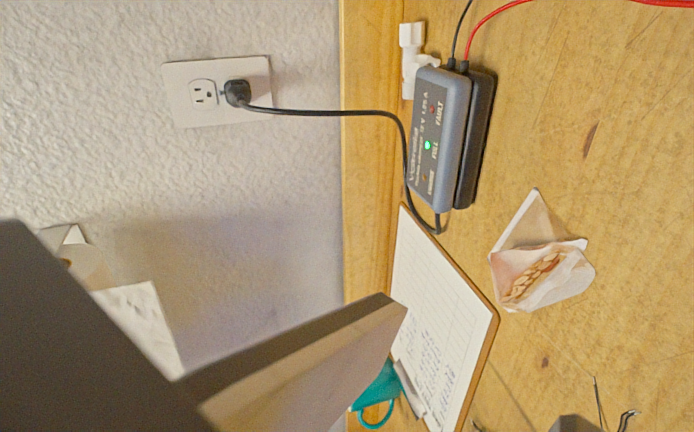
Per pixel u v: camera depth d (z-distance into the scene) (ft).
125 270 1.728
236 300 1.996
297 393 0.168
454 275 1.382
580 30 0.767
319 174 1.760
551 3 0.820
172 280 1.824
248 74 1.443
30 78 1.273
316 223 1.893
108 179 1.507
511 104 0.985
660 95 0.647
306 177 1.748
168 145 1.506
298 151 1.673
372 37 1.451
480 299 1.254
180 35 1.331
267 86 1.484
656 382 0.741
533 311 1.039
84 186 1.495
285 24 1.406
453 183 1.131
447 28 1.193
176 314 1.932
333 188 1.818
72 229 1.557
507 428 1.254
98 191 1.519
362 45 1.456
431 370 1.725
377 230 1.937
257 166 1.655
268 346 0.168
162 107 1.431
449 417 1.628
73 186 1.483
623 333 0.790
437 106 1.059
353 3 1.373
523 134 0.963
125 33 1.284
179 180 1.589
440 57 1.257
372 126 1.638
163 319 1.400
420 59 1.258
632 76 0.686
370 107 1.592
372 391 2.160
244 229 1.794
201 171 1.596
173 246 1.735
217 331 2.067
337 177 1.794
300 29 1.429
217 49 1.385
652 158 0.677
